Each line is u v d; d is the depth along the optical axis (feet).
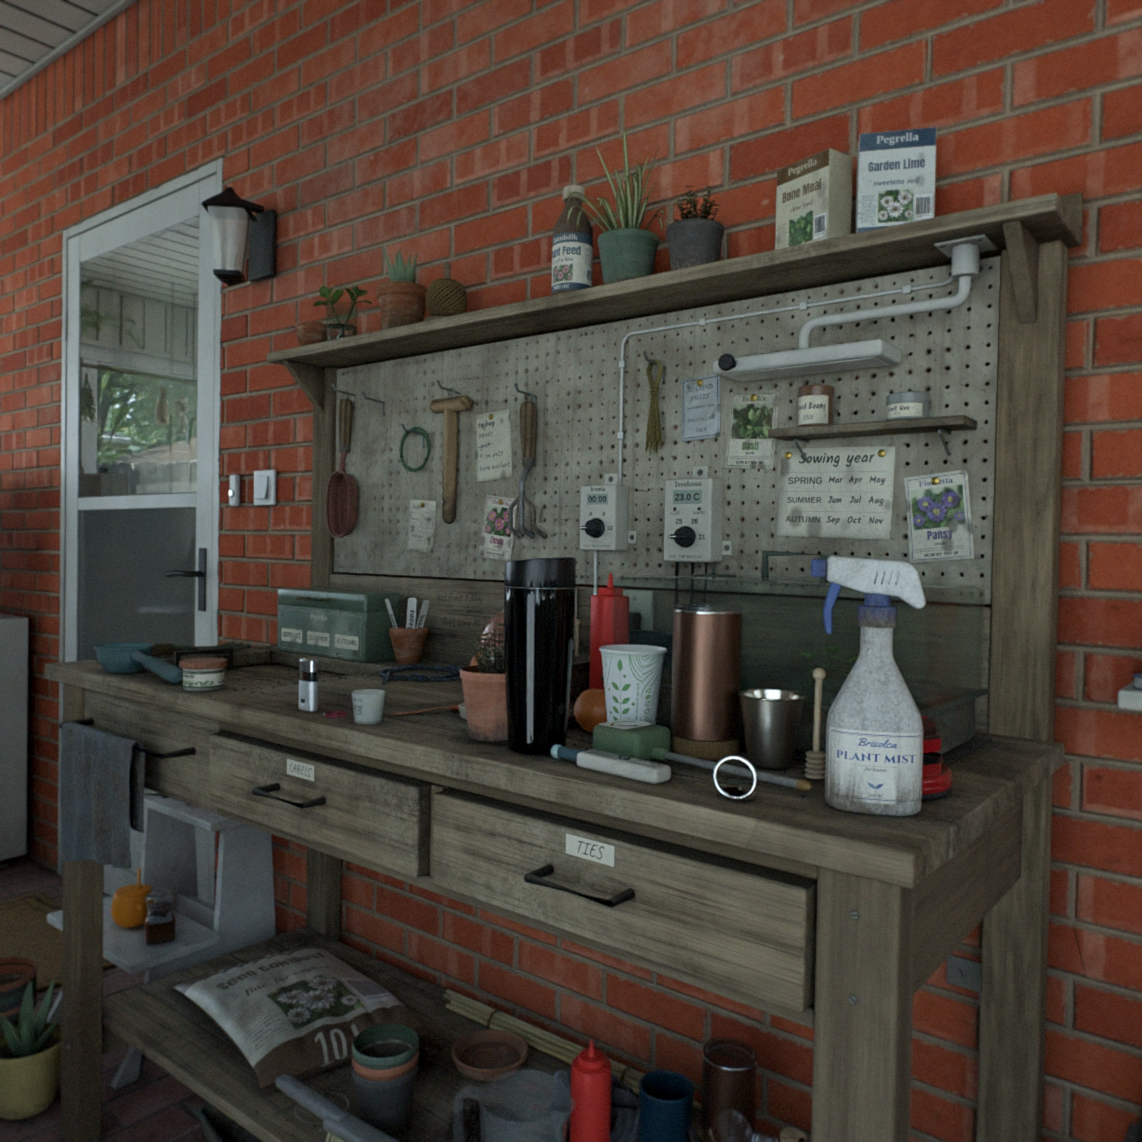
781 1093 4.670
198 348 8.153
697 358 4.816
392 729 3.724
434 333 5.581
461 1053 5.153
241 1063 5.054
